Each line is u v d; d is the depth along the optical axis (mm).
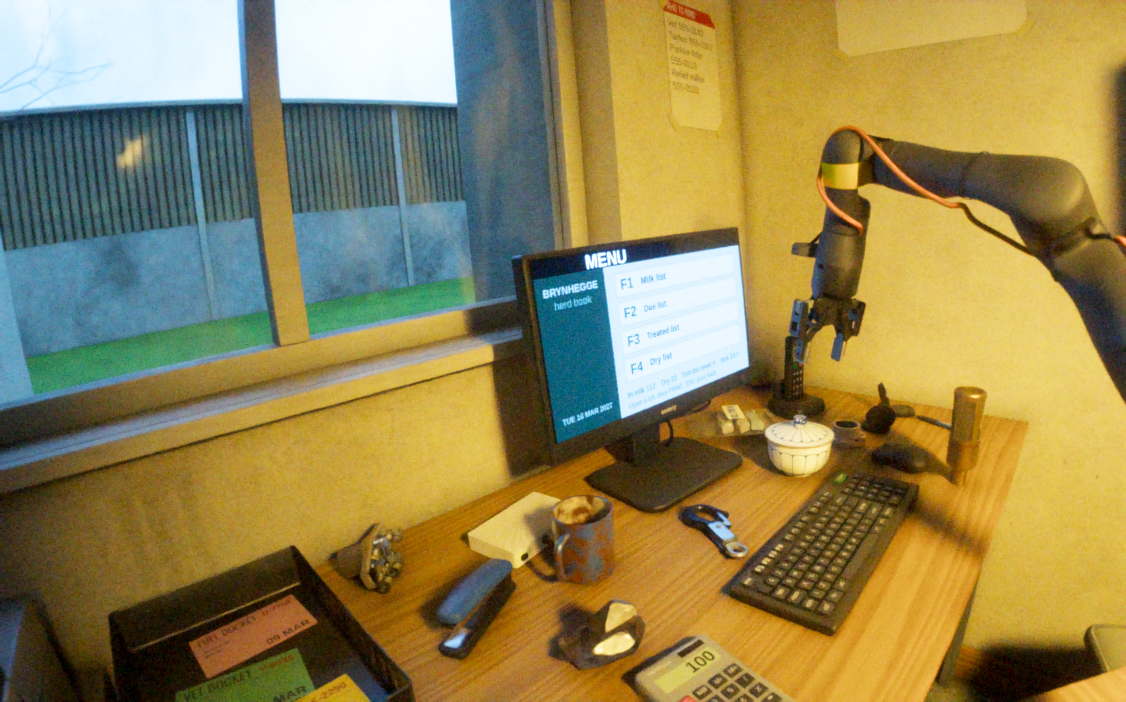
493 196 2296
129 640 548
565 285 799
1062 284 501
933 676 477
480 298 2523
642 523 833
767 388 1407
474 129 2304
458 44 2273
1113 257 452
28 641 393
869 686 471
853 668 498
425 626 628
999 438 956
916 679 466
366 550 708
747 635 572
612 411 868
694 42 1248
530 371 797
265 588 674
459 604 583
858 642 532
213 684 512
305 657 566
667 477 943
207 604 619
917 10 1014
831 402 1261
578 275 812
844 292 805
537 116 1996
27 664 369
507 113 2120
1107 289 433
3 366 2918
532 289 766
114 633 514
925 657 491
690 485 906
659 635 589
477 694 519
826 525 740
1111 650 689
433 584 712
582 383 828
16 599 424
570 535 674
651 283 904
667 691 486
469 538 787
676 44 1202
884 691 461
